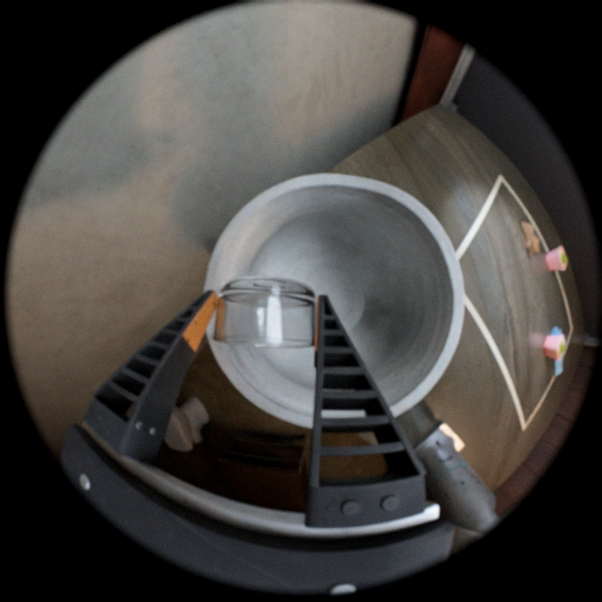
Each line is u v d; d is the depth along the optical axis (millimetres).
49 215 100
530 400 288
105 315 391
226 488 1311
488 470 286
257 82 253
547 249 307
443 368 155
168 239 470
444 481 203
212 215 556
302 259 377
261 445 1131
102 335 410
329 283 408
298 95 359
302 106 409
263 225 217
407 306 307
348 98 469
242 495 846
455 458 247
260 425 1303
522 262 339
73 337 280
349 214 272
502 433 303
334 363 68
